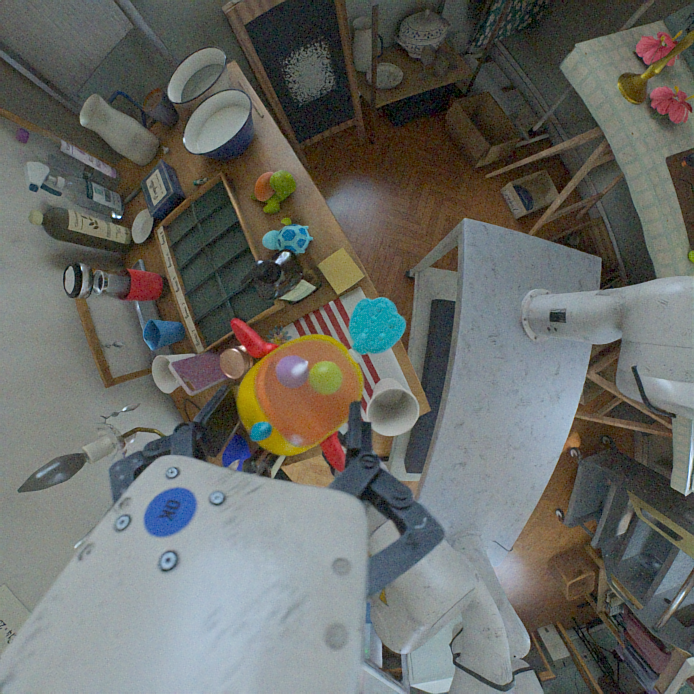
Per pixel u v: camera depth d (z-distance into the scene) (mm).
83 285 265
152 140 418
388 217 1108
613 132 320
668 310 133
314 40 469
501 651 114
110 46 288
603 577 1048
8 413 190
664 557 591
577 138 443
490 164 972
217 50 315
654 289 146
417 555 60
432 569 137
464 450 479
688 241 307
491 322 432
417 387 468
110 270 477
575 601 1369
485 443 470
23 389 219
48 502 193
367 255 1153
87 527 223
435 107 898
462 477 489
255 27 383
